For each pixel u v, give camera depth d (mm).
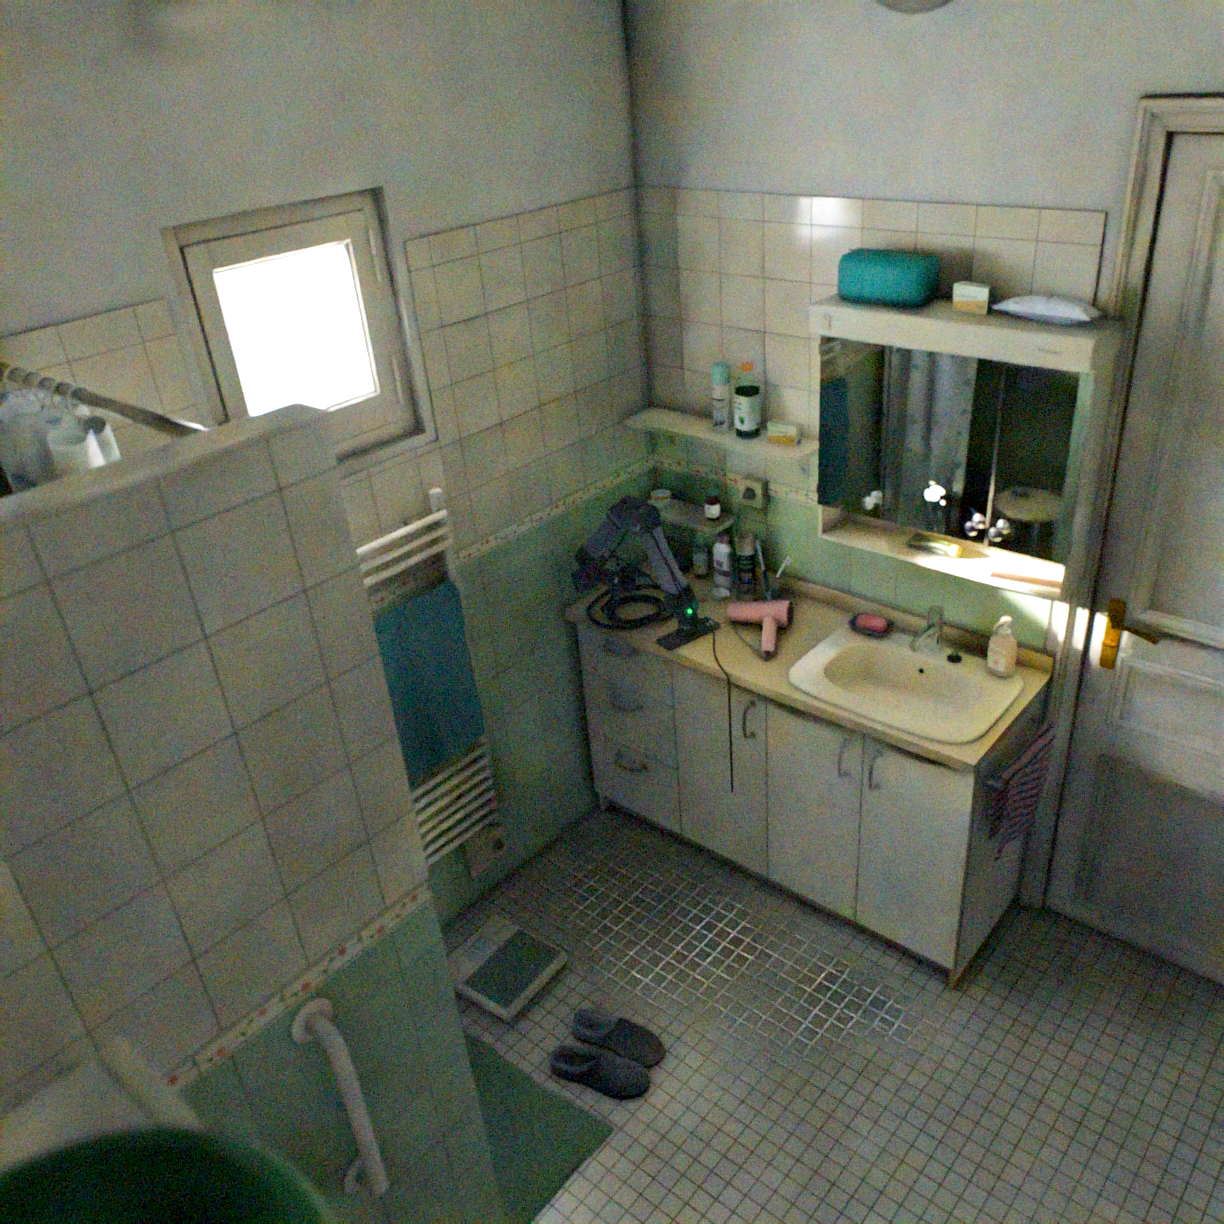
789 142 2715
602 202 2985
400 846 1736
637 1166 2601
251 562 1377
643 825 3684
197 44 2044
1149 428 2441
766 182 2806
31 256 1925
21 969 1289
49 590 1189
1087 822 3008
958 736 2619
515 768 3380
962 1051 2824
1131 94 2182
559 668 3412
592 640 3362
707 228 2976
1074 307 2302
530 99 2699
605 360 3176
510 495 3025
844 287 2602
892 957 3113
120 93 1963
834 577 3213
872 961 3104
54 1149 532
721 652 3053
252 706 1440
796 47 2597
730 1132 2664
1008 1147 2583
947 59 2384
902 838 2852
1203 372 2325
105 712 1280
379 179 2429
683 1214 2491
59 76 1880
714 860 3512
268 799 1504
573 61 2773
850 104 2571
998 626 2755
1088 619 2733
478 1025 2996
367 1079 1832
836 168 2663
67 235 1961
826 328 2631
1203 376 2329
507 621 3161
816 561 3231
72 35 1878
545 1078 2833
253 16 2110
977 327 2391
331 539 1464
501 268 2769
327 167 2322
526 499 3080
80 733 1263
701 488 3409
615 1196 2539
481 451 2892
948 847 2759
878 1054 2832
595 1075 2769
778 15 2592
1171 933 2990
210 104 2093
